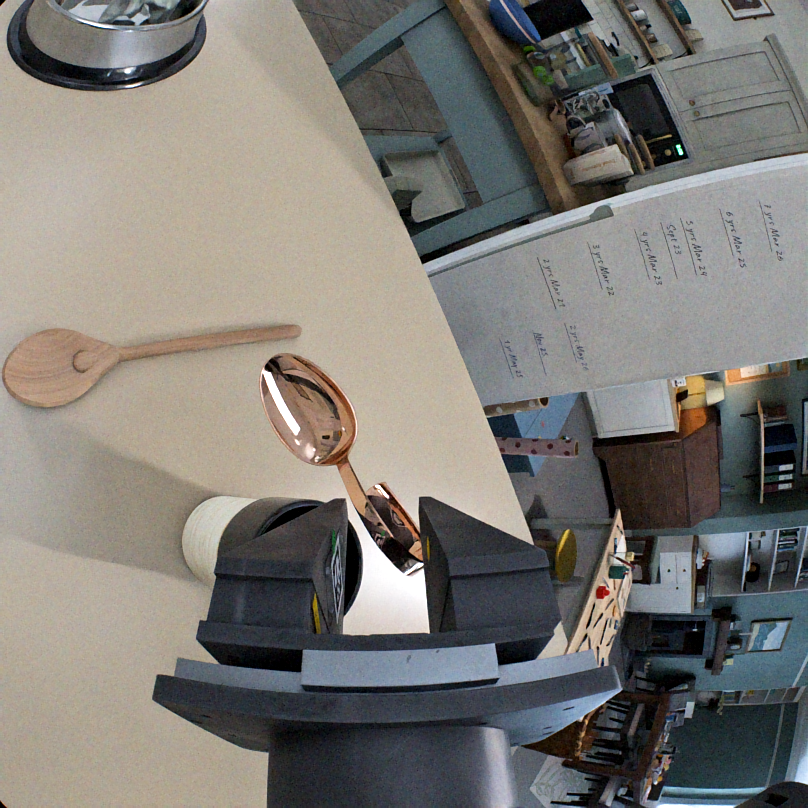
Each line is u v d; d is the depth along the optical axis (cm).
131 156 27.2
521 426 135.0
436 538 12.2
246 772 27.0
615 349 61.7
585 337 63.7
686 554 315.6
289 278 39.7
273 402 20.7
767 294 43.6
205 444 31.6
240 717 6.6
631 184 211.5
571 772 275.5
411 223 146.7
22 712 14.7
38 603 19.0
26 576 18.8
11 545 18.5
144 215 28.5
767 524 274.8
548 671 7.8
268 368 20.5
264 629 8.0
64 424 23.1
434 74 67.9
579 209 60.2
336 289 44.1
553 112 72.6
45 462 21.6
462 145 73.8
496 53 58.6
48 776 13.6
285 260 39.5
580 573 288.8
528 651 8.5
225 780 25.3
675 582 334.8
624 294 56.9
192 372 31.4
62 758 15.5
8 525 18.6
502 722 7.4
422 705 6.8
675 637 384.5
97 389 25.3
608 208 52.3
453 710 6.7
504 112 65.9
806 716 270.5
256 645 7.7
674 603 345.7
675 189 45.7
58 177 22.2
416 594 47.4
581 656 8.0
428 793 5.7
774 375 250.9
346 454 19.7
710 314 50.3
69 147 22.5
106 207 25.8
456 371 58.7
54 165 21.7
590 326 62.4
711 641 361.3
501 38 64.4
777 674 316.6
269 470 35.8
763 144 149.0
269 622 8.5
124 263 27.3
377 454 45.8
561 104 77.4
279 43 40.0
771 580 304.9
